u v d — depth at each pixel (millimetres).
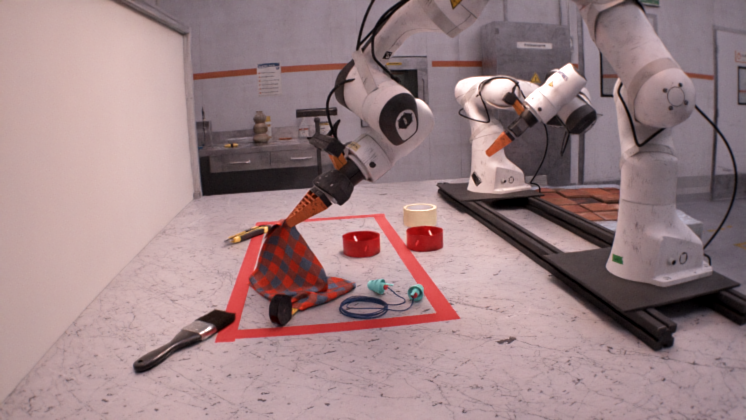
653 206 787
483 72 4279
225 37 3986
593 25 761
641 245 806
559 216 1359
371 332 797
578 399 571
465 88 1626
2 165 614
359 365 695
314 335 792
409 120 892
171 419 558
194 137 1952
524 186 1673
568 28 3970
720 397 516
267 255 981
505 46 3929
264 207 1766
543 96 1274
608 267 878
